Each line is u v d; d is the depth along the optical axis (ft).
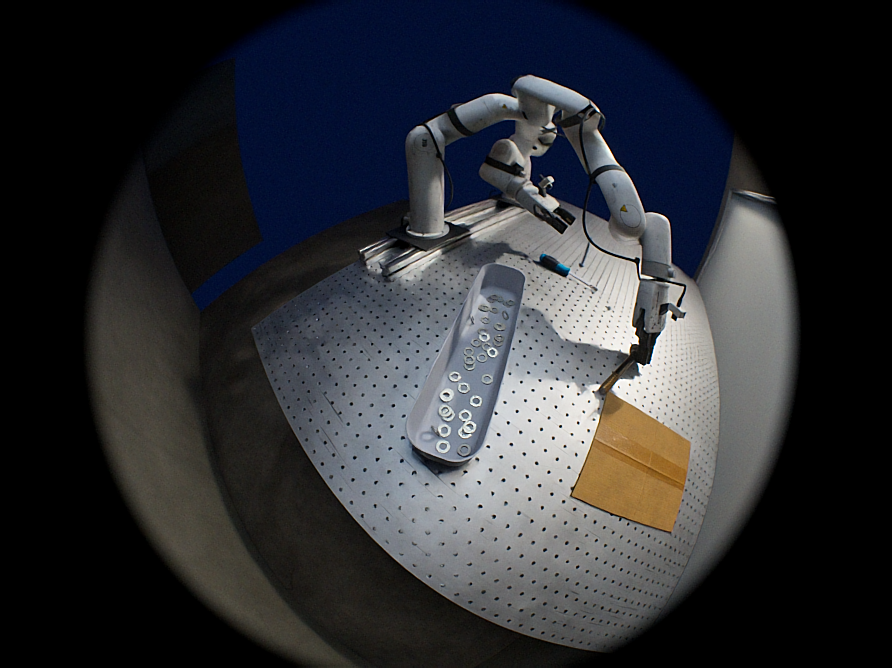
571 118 0.906
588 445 1.001
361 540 2.234
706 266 1.942
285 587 1.299
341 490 0.906
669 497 0.633
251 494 2.337
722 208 1.605
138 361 1.212
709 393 1.028
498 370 1.305
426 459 1.011
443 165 1.589
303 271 6.323
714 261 1.647
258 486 2.476
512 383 1.275
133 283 1.253
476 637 1.036
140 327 1.451
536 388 1.249
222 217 6.090
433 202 1.832
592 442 1.002
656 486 0.722
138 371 1.151
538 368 1.336
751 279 0.631
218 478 2.187
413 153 1.485
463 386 1.257
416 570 0.640
